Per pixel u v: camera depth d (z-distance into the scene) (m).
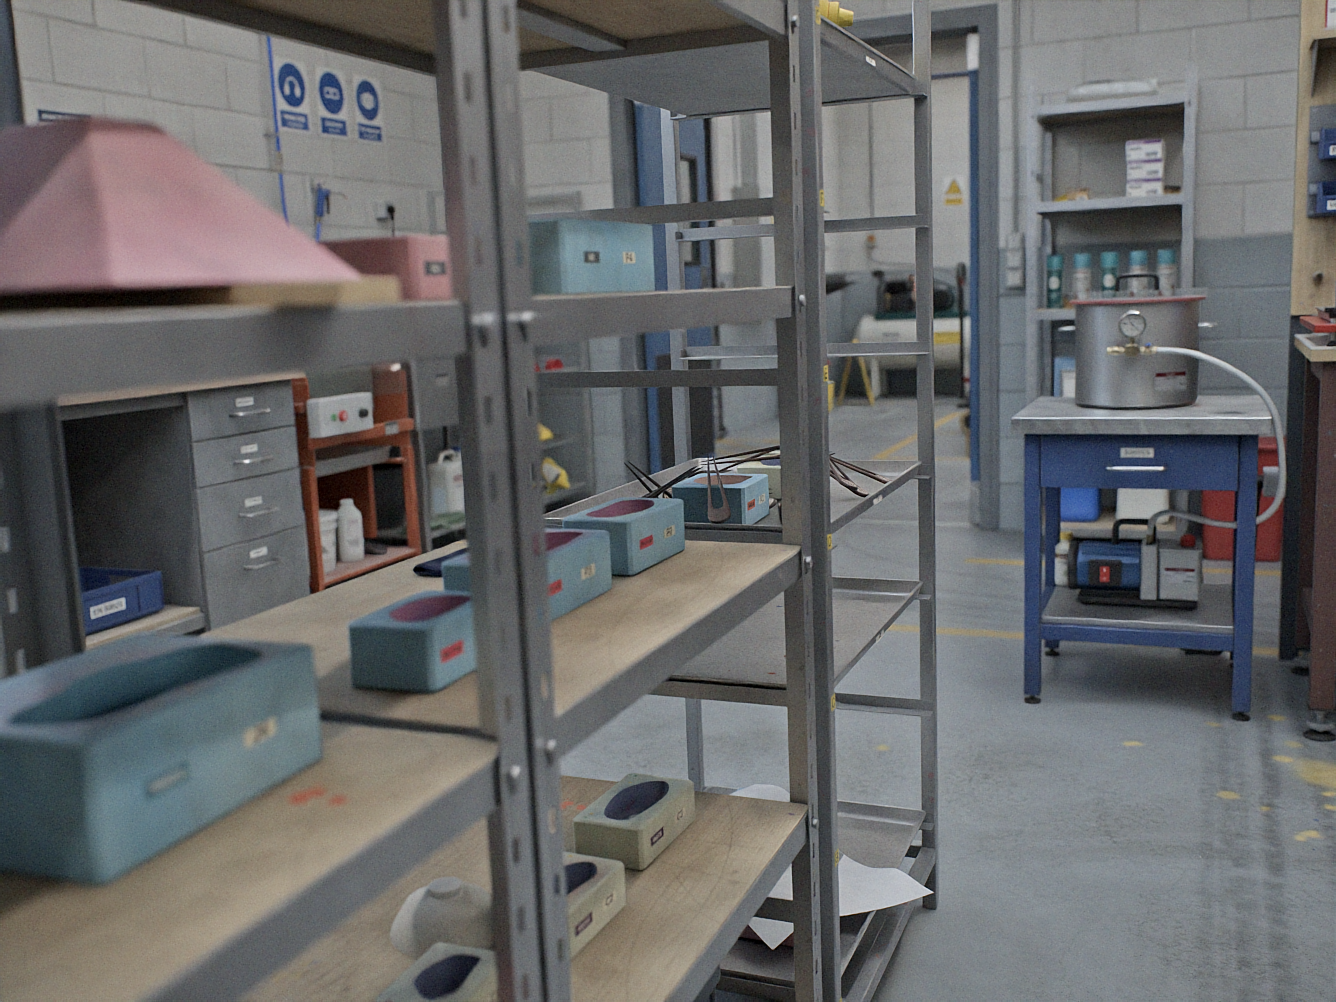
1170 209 5.070
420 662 0.994
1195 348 3.218
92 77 4.164
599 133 5.984
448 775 0.823
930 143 2.040
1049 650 3.718
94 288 0.636
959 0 5.283
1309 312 3.376
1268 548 4.746
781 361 1.486
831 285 11.296
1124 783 2.755
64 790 0.679
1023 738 3.048
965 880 2.341
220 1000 0.617
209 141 4.655
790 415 1.492
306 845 0.725
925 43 2.009
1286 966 2.009
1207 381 5.154
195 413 3.678
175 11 1.155
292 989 1.184
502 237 0.838
